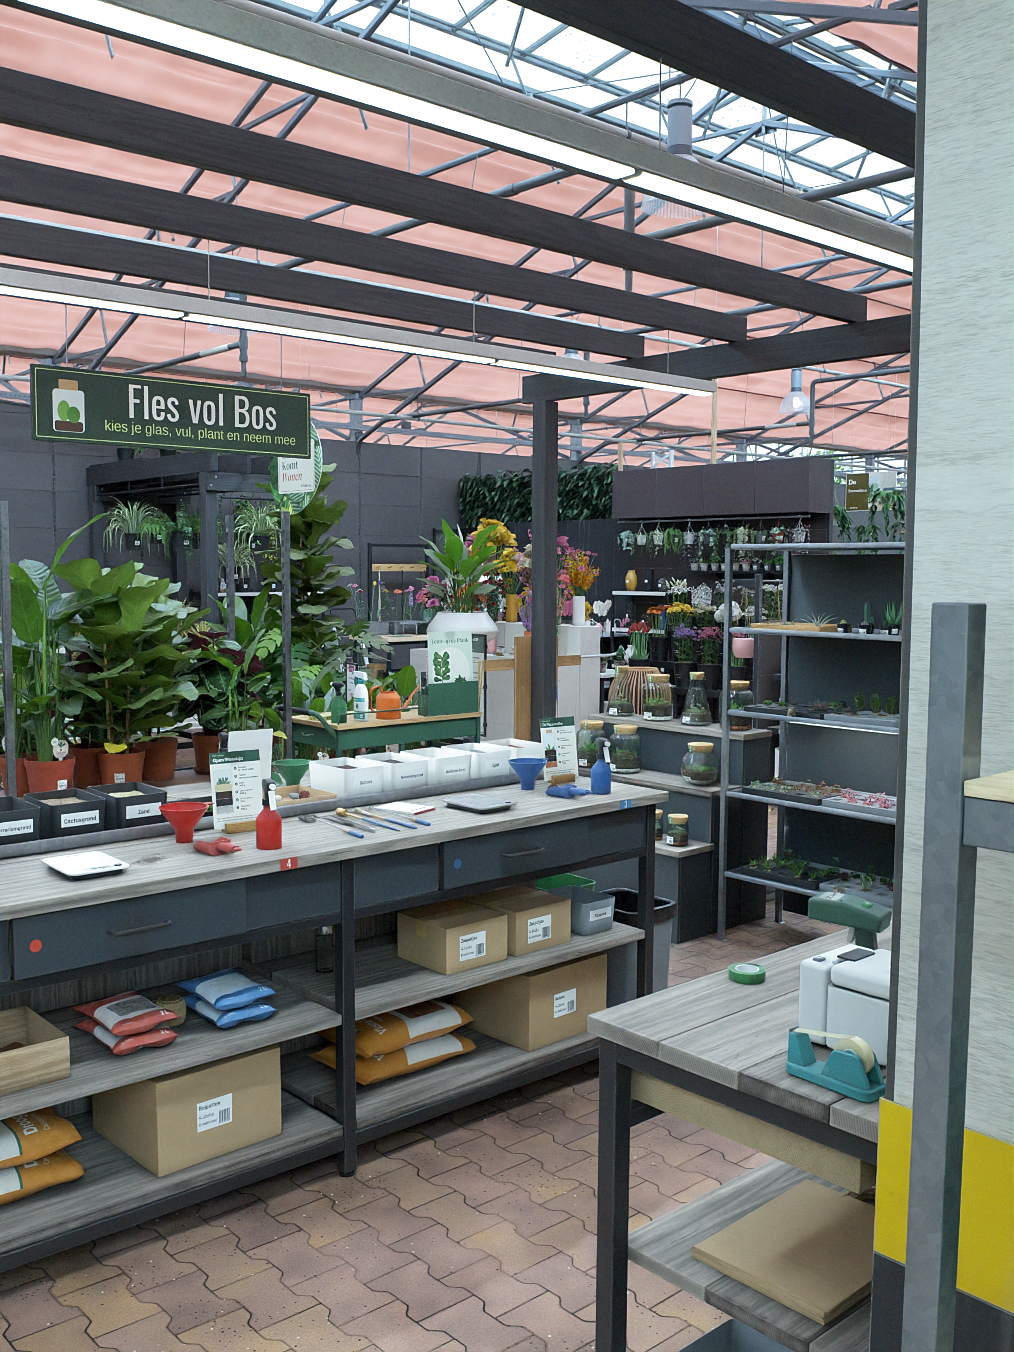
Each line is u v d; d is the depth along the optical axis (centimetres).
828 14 604.0
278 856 314.6
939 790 99.6
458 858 353.1
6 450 1301.0
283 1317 272.5
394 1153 350.8
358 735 621.7
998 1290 141.5
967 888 100.1
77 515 1356.8
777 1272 199.9
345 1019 332.5
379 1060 361.9
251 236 405.9
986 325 136.8
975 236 137.1
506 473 1636.7
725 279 467.7
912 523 145.0
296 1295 280.9
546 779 422.9
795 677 571.1
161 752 580.6
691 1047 194.8
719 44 264.0
